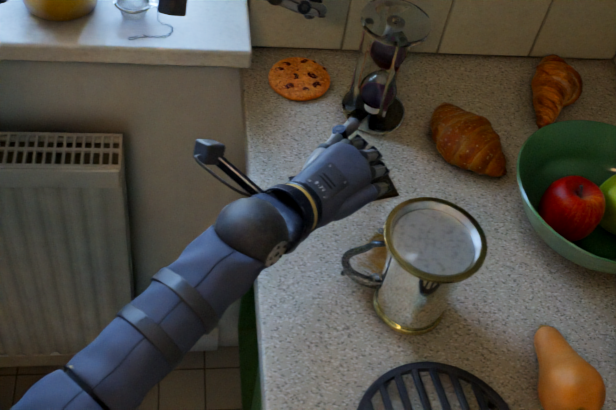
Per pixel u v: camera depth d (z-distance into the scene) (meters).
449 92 1.180
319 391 0.844
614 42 1.252
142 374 0.696
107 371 0.685
